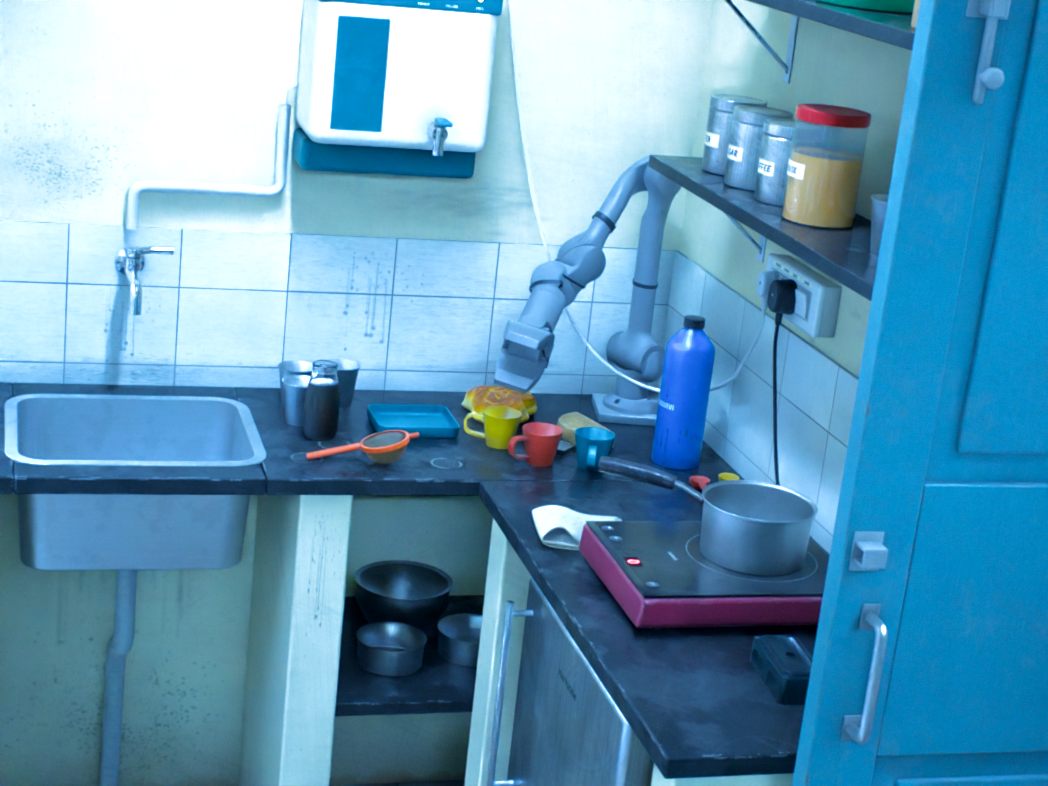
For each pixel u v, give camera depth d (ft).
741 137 9.679
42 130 10.578
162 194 10.873
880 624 6.692
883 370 6.493
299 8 10.756
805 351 9.912
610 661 8.104
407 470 10.205
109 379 11.101
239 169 10.950
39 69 10.471
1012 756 7.199
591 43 11.292
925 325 6.480
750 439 10.604
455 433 10.799
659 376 11.443
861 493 6.624
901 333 6.466
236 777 12.176
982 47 6.158
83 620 11.554
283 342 11.322
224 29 10.678
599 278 11.753
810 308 9.641
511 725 10.257
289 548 10.317
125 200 10.826
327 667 10.355
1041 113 6.356
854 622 6.785
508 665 10.135
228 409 11.004
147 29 10.562
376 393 11.508
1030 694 7.090
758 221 9.001
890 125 9.096
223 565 10.236
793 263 10.011
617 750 8.127
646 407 11.497
